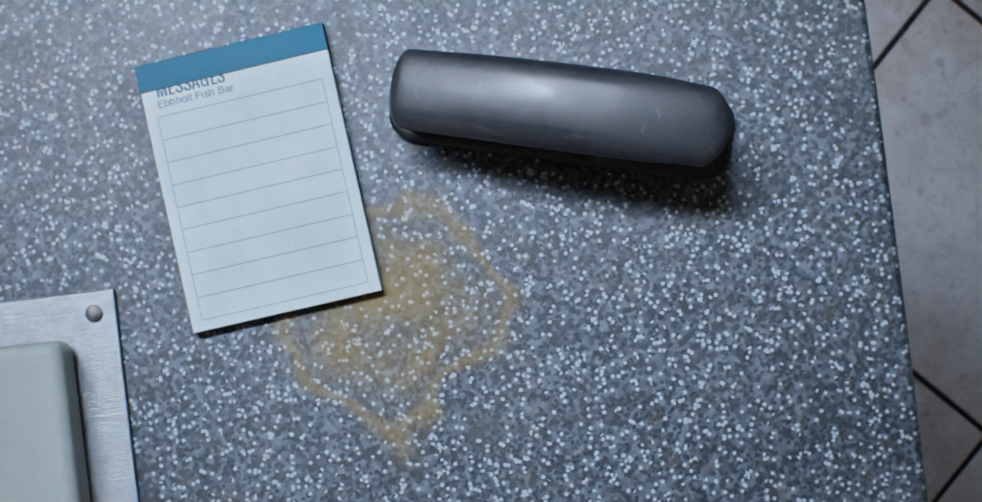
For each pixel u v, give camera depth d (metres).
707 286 0.747
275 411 0.753
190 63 0.751
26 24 0.762
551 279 0.750
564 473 0.748
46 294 0.759
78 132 0.760
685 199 0.749
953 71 1.616
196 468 0.754
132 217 0.758
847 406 0.744
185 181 0.750
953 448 1.608
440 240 0.752
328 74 0.749
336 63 0.756
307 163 0.748
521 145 0.709
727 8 0.750
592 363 0.749
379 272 0.753
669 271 0.748
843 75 0.747
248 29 0.758
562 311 0.750
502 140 0.705
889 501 0.742
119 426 0.753
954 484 1.607
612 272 0.749
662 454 0.746
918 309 1.612
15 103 0.761
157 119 0.751
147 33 0.760
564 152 0.743
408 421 0.751
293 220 0.748
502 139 0.704
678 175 0.742
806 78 0.748
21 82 0.761
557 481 0.748
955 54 1.616
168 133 0.751
